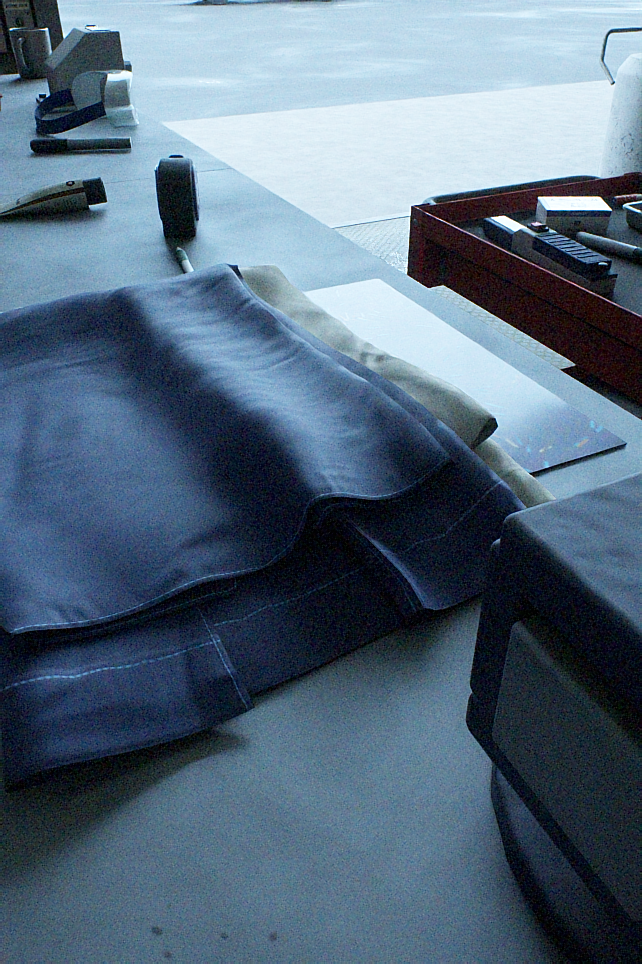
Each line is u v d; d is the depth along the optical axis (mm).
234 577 332
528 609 185
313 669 307
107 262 705
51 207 827
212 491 367
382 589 338
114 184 936
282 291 576
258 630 314
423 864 242
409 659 311
